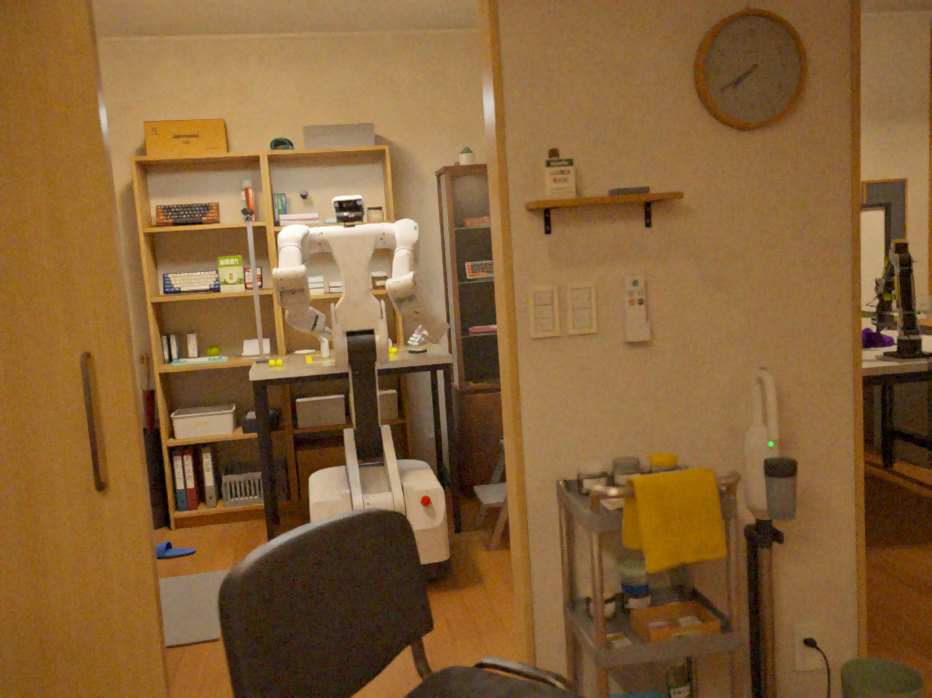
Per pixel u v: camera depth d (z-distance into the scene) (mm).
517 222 2030
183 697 2737
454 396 4725
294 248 3440
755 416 2090
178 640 3117
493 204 2079
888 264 3824
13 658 1913
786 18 2079
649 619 2014
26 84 1792
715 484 1778
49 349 1854
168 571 3832
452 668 1784
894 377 3618
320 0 3944
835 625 2278
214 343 4605
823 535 2245
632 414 2127
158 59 4418
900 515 3936
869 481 4453
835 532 2249
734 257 2124
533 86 2002
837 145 2134
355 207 3682
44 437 1872
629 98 2040
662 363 2125
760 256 2135
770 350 2166
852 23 2100
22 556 1892
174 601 3481
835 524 2247
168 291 4359
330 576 1663
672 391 2137
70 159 1820
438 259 4752
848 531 2255
